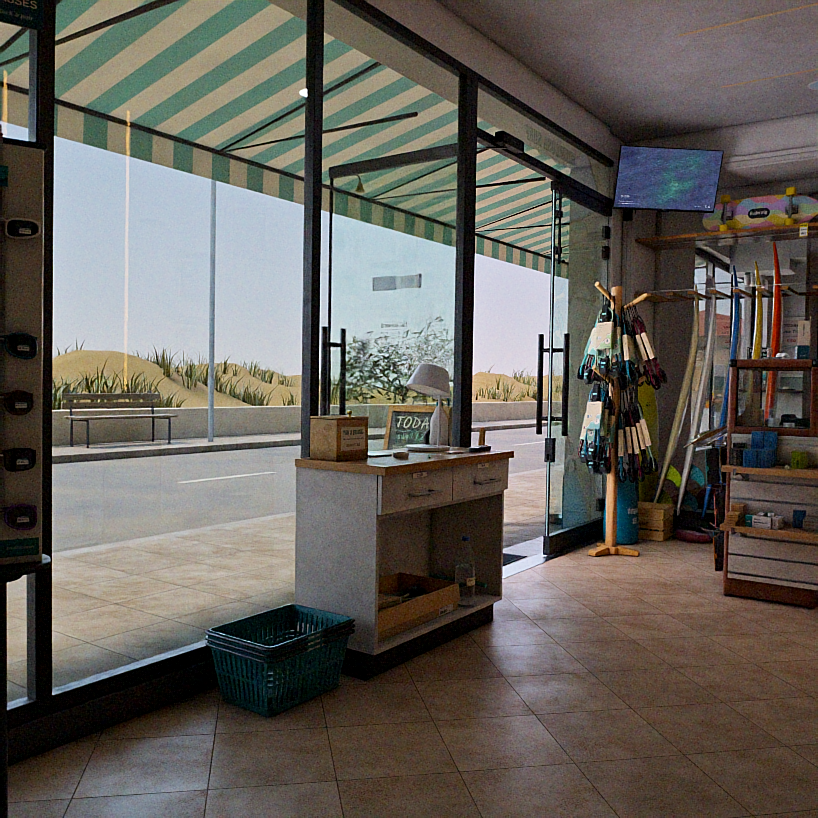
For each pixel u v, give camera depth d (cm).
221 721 243.7
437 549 368.9
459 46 396.0
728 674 290.7
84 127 431.7
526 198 696.2
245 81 432.2
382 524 340.6
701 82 472.8
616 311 494.2
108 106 434.5
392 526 346.5
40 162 158.0
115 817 188.6
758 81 469.2
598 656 308.6
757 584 392.7
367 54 381.1
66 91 413.0
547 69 458.2
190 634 327.2
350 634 271.0
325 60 424.2
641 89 486.1
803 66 445.7
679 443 727.9
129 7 354.3
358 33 358.2
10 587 394.8
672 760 222.6
